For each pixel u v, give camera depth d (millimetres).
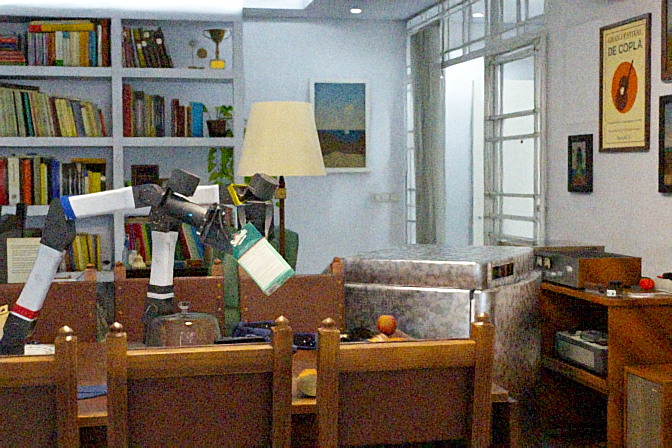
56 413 1801
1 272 4845
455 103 7748
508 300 3194
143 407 1856
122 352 1791
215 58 6709
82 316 3005
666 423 3206
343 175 7579
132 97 6595
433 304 3163
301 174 4052
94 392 2176
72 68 6453
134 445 1865
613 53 4295
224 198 2610
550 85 4948
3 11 6343
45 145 6438
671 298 3504
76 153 6792
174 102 6620
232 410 1896
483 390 1921
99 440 2074
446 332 3148
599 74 4401
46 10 6400
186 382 1866
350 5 6930
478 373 1912
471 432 1936
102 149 6829
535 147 5063
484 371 1914
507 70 7829
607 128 4359
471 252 3503
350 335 2779
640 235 4106
